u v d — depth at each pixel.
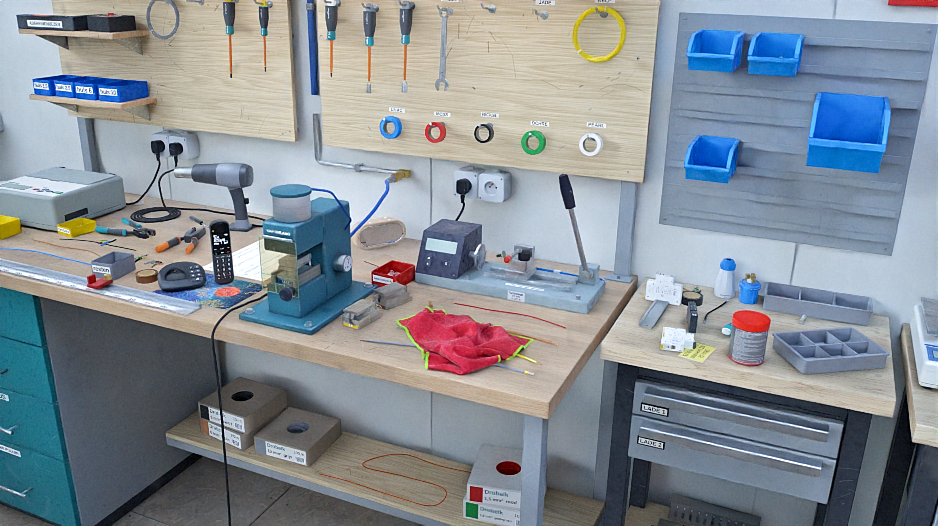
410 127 2.275
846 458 1.700
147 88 2.610
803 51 1.848
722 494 2.292
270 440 2.549
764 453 1.736
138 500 2.658
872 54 1.792
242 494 2.726
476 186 2.246
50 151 2.987
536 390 1.595
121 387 2.487
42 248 2.322
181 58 2.531
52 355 2.233
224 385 2.992
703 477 2.300
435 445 2.667
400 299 1.973
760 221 1.998
